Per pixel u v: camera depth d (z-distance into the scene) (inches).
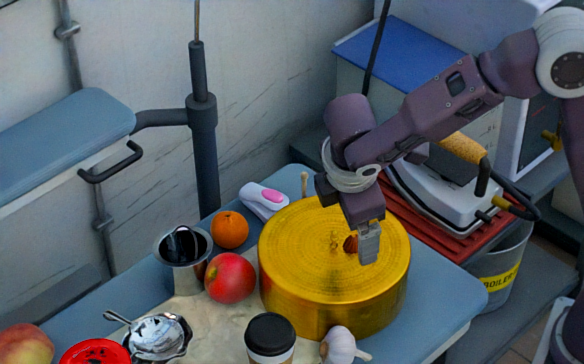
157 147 77.09
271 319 52.40
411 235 62.83
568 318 51.65
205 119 63.22
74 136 58.91
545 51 39.82
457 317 57.95
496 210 64.43
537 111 79.36
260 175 88.32
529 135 80.51
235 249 62.04
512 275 96.63
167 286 59.29
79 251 76.53
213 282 57.24
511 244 100.23
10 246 71.14
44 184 57.74
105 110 60.61
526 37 41.10
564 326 51.82
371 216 49.58
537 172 84.34
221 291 56.97
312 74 86.53
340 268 56.00
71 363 49.80
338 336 54.08
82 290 68.88
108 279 80.56
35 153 57.88
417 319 57.78
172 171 79.71
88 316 58.37
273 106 84.85
